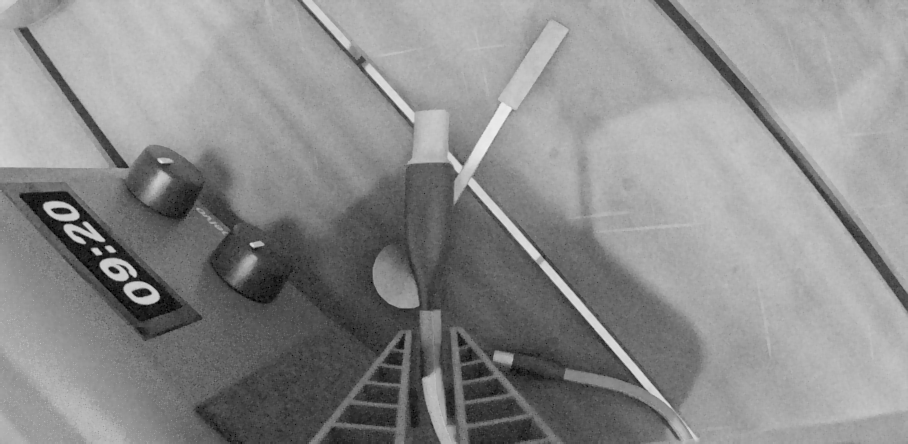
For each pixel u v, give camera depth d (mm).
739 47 260
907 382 257
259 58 298
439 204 160
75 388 152
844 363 262
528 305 286
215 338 198
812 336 264
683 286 272
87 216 200
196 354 184
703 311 272
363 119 292
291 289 268
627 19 268
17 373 152
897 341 257
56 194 196
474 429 118
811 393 266
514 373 280
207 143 306
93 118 318
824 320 263
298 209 300
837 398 264
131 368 161
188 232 245
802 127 258
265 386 191
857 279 259
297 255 302
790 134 260
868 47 250
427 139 165
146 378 162
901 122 250
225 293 227
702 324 272
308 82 295
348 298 299
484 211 287
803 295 264
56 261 171
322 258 300
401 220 292
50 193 194
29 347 153
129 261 197
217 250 236
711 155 266
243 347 205
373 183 293
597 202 276
